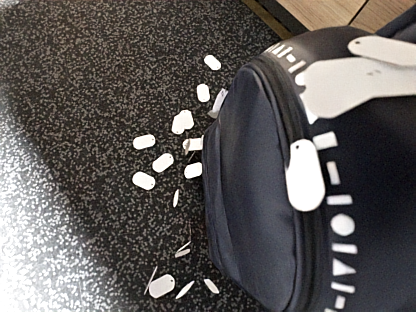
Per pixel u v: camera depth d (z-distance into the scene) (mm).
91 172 517
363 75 159
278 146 188
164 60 624
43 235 471
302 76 186
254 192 212
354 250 146
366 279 146
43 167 515
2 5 655
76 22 649
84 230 479
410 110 148
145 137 549
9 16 644
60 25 643
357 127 154
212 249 413
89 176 514
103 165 524
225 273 345
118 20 659
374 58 160
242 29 673
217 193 357
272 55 226
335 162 157
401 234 136
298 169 168
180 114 574
